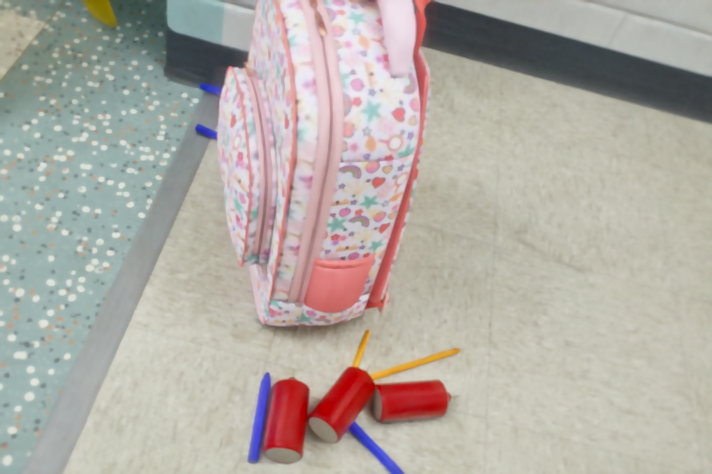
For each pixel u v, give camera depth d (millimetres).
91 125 1129
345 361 946
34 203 1014
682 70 1361
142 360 894
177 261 997
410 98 704
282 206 750
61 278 946
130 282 959
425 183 1183
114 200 1044
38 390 846
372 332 982
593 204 1226
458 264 1087
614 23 1318
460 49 1418
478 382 963
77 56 1223
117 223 1019
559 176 1255
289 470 840
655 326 1080
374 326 989
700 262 1184
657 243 1194
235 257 1019
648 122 1404
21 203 1010
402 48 681
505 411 942
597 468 915
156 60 1254
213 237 1034
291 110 682
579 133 1342
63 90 1166
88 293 940
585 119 1373
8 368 856
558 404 964
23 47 1213
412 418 885
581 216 1202
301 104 677
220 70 1192
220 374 901
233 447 845
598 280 1118
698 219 1251
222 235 1040
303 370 926
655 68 1369
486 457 896
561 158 1287
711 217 1260
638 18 1303
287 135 698
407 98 701
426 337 993
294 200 736
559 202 1213
